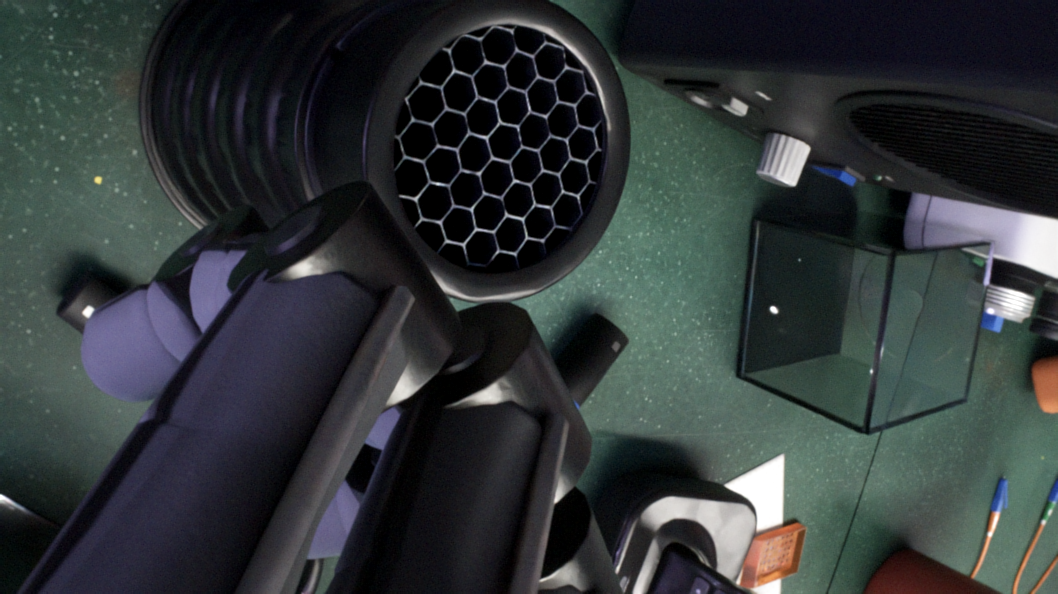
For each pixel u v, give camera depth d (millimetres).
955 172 278
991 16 187
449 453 62
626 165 162
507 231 164
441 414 64
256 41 188
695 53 271
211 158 206
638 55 296
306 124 157
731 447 410
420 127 148
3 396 236
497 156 157
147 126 239
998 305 412
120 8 229
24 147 225
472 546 56
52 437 247
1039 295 547
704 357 385
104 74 231
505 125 153
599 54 153
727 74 268
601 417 361
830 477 461
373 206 59
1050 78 173
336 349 52
